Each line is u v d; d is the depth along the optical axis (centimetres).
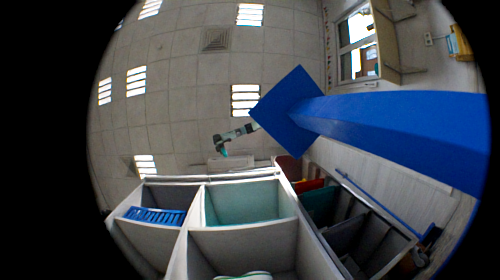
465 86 43.8
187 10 141.0
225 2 162.7
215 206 76.2
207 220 59.0
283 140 67.7
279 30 210.4
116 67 106.5
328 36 226.2
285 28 212.6
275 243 49.6
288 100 64.2
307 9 213.6
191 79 183.1
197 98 194.9
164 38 141.8
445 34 45.3
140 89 149.4
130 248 22.6
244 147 239.3
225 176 74.8
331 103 35.7
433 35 57.8
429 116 11.3
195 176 69.5
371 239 50.4
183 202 68.1
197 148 210.9
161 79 161.4
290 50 226.5
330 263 27.2
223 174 70.4
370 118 20.4
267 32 205.0
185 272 22.1
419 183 60.2
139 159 170.5
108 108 116.2
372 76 157.9
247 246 45.4
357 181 121.5
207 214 61.5
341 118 27.0
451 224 24.0
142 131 163.9
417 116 13.0
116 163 141.6
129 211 31.2
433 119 10.6
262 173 82.1
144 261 26.9
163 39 141.6
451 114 8.5
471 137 5.4
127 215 29.3
